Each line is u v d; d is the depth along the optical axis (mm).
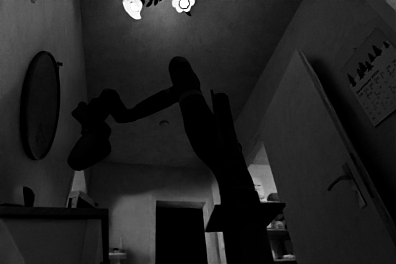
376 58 1431
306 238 1705
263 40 2409
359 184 1270
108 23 2176
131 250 3153
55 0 1444
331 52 1775
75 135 2332
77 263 709
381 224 1144
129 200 3511
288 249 3408
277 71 2419
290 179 1917
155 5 2000
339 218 1404
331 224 1466
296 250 1823
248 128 2897
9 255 308
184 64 1235
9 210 727
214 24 2252
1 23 897
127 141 3420
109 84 2671
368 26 1509
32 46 1183
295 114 1861
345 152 1367
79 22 2080
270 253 876
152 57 2461
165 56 2463
